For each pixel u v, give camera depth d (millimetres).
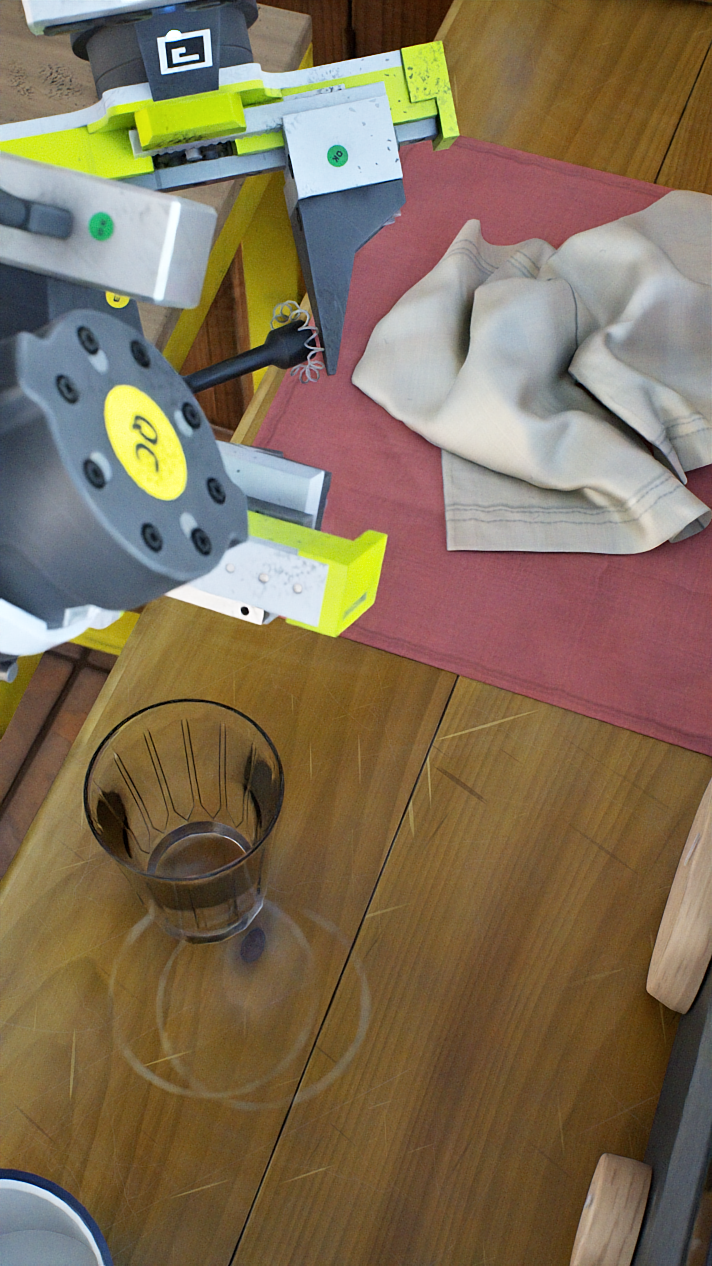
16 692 719
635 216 813
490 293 767
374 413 780
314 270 569
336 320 576
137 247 379
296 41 870
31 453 317
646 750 688
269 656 713
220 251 837
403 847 666
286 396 786
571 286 767
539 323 754
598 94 889
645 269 769
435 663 709
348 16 1060
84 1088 618
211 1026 629
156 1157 605
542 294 754
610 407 747
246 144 566
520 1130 608
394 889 656
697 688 702
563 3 925
